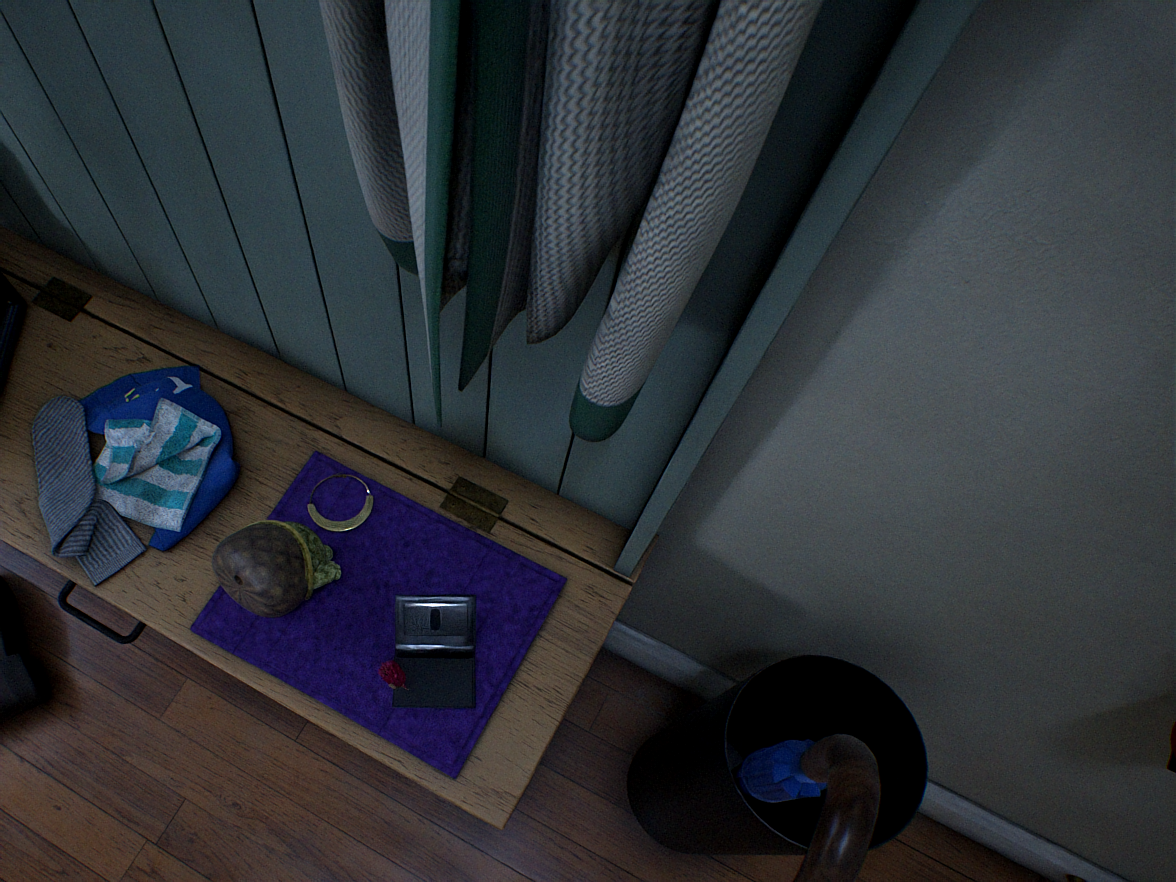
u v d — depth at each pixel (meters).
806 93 0.374
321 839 1.210
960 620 0.740
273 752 1.255
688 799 0.914
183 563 0.856
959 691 0.855
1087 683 0.723
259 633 0.824
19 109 0.749
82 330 0.959
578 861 1.190
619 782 1.227
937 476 0.594
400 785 1.233
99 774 1.250
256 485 0.884
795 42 0.245
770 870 1.179
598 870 1.185
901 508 0.646
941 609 0.740
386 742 0.788
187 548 0.862
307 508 0.869
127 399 0.900
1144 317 0.417
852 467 0.634
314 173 0.609
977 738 0.929
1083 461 0.515
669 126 0.322
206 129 0.630
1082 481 0.529
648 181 0.349
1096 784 0.879
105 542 0.861
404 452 0.893
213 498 0.862
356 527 0.857
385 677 0.781
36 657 1.315
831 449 0.629
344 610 0.829
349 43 0.343
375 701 0.797
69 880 1.199
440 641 0.811
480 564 0.842
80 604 1.344
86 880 1.198
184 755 1.257
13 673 1.230
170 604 0.841
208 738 1.264
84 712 1.283
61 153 0.780
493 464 0.885
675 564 0.944
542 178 0.334
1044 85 0.353
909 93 0.305
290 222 0.682
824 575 0.794
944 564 0.680
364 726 0.789
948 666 0.822
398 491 0.877
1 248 1.004
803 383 0.583
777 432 0.645
